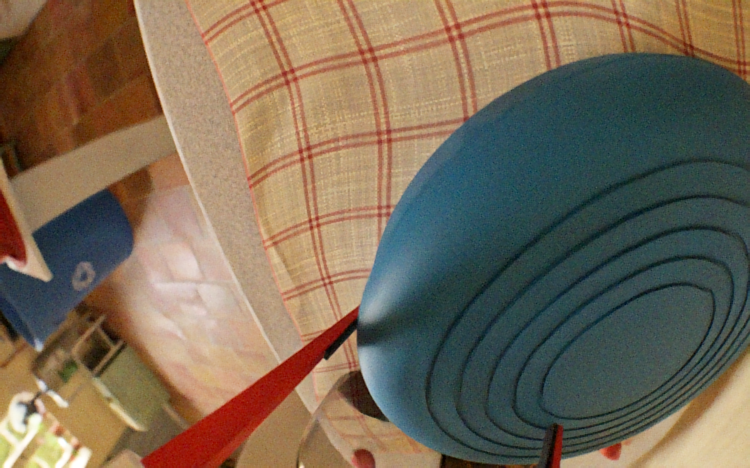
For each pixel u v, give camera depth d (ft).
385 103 0.431
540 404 0.348
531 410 0.350
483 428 0.375
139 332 6.833
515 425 0.370
